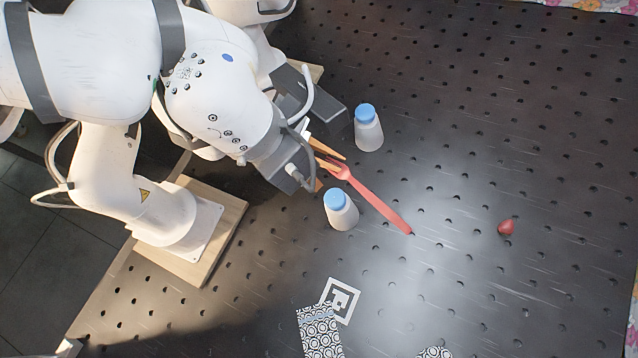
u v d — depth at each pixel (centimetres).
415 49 81.1
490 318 55.4
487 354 53.5
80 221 184.6
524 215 60.7
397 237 64.0
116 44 27.6
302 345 59.9
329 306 61.3
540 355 52.0
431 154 69.3
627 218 57.0
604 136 63.3
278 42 92.1
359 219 67.0
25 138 191.9
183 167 82.1
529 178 63.2
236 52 32.0
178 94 29.2
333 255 65.2
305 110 36.0
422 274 60.4
